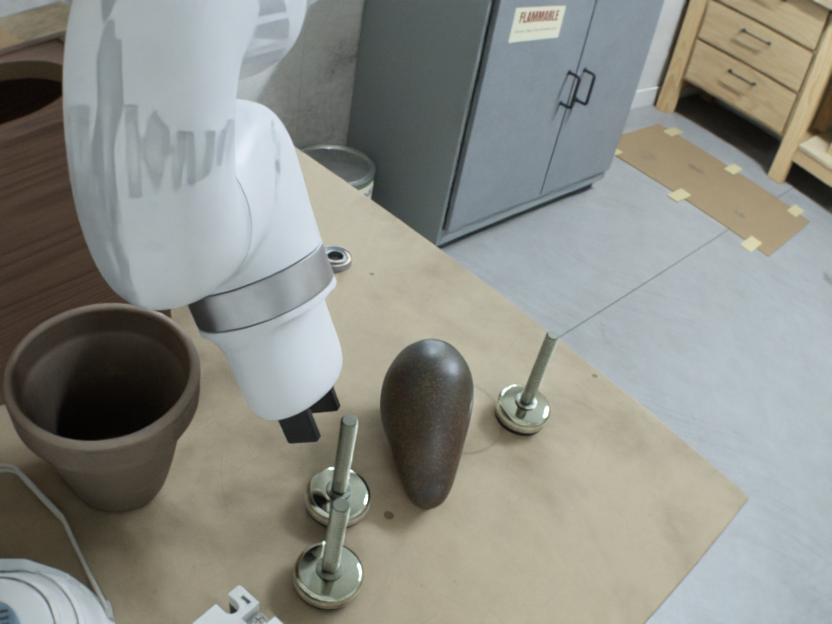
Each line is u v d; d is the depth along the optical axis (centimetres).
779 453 160.5
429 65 161.5
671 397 168.9
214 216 27.7
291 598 41.2
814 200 270.8
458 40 151.2
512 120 171.8
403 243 66.5
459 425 45.5
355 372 54.3
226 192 27.7
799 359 187.9
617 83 193.8
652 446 52.8
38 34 99.1
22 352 38.6
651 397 167.9
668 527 47.7
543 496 48.4
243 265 32.6
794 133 256.5
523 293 189.0
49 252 42.9
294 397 36.6
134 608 39.3
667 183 249.0
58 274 44.6
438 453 44.8
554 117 183.6
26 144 36.8
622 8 169.4
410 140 178.5
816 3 218.3
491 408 53.5
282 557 43.0
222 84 25.0
